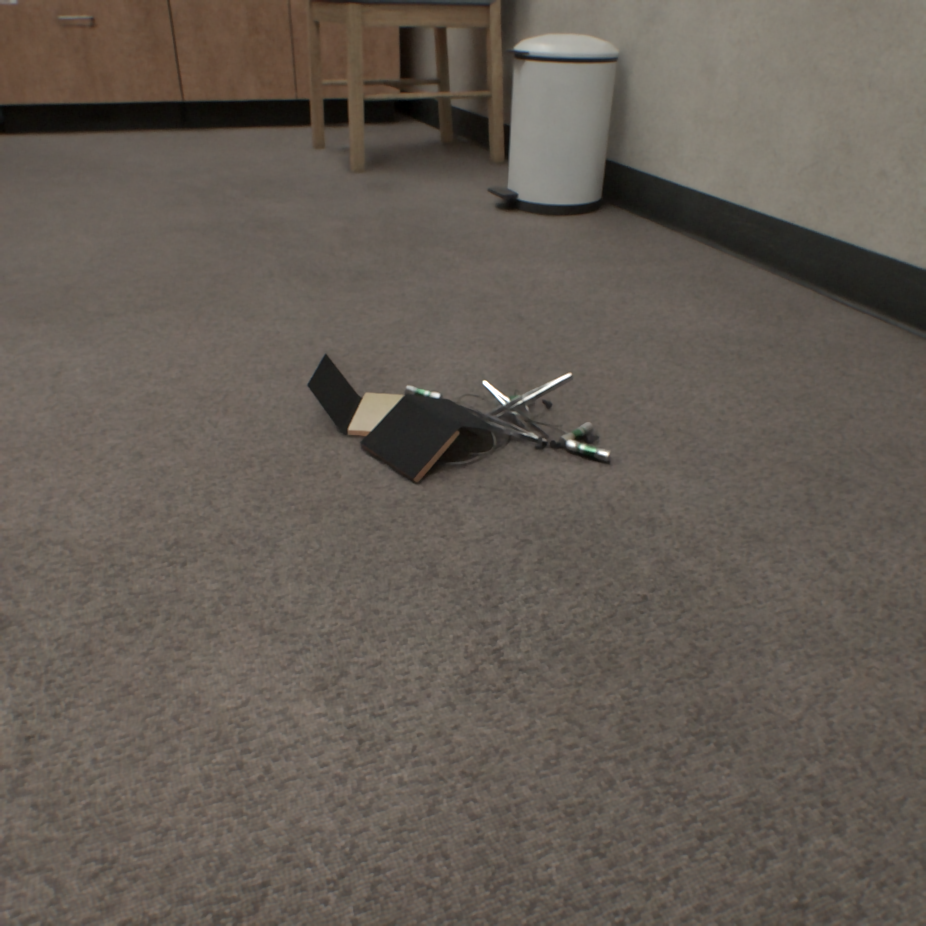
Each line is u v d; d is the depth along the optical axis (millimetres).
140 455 916
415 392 1053
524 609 702
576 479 893
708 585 737
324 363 1008
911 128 1264
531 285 1484
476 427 910
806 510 850
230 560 753
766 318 1360
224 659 642
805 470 922
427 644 662
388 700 609
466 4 2276
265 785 541
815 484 896
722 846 510
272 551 766
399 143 2828
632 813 529
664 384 1118
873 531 819
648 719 599
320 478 882
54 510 817
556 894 481
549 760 565
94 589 712
